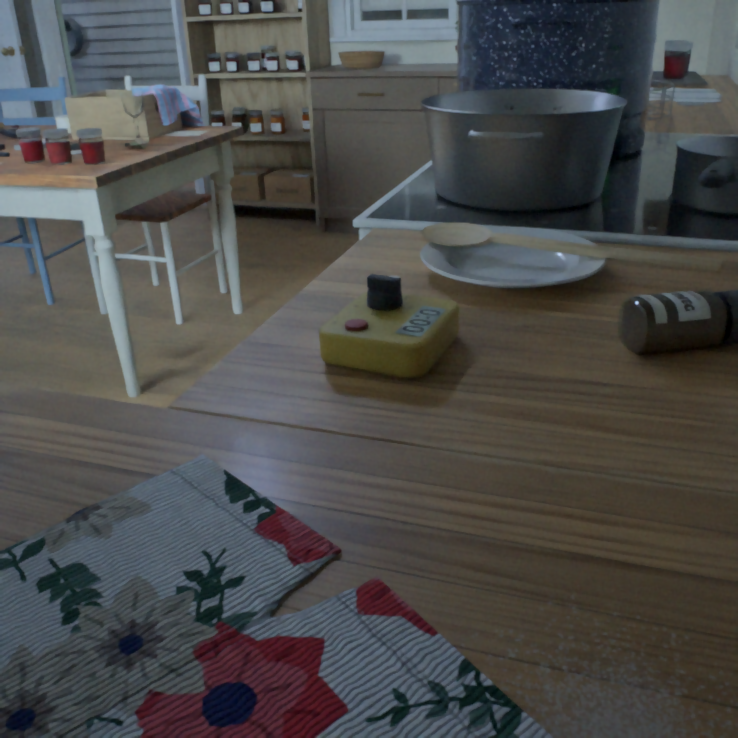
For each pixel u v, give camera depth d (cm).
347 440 48.4
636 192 102.4
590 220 90.4
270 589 35.9
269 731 28.8
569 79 115.2
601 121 90.5
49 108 486.7
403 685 30.5
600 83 115.9
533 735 28.1
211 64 412.9
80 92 704.8
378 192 392.1
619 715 29.1
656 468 44.3
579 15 111.1
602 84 116.1
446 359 58.7
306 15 376.7
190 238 413.5
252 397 54.2
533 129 88.3
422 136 371.4
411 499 42.5
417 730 28.5
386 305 59.4
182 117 285.9
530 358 58.4
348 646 32.5
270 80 427.9
